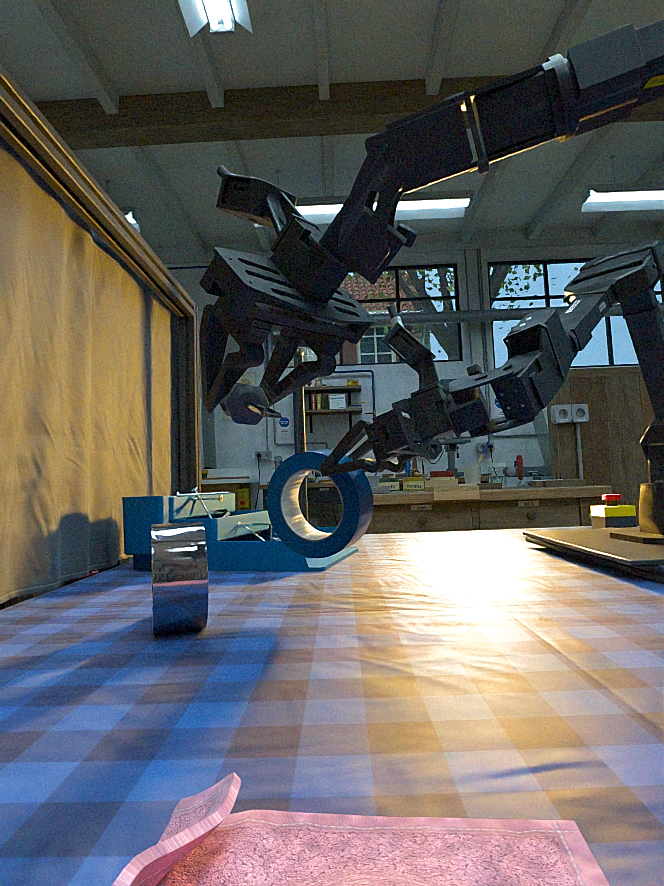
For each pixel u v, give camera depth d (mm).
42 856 192
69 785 239
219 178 3860
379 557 929
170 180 3860
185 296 1285
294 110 2961
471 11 2533
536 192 4206
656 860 178
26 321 719
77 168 755
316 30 2498
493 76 2948
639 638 420
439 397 554
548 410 2461
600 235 4768
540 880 167
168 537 476
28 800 228
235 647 439
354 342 452
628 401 2376
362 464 550
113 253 1008
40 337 745
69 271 851
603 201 3806
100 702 333
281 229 394
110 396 971
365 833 193
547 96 312
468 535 1228
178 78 2890
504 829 192
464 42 2717
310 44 2698
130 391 1084
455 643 428
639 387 2383
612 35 294
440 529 1881
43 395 743
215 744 274
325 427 4754
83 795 231
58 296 790
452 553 944
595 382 2386
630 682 333
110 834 203
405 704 315
